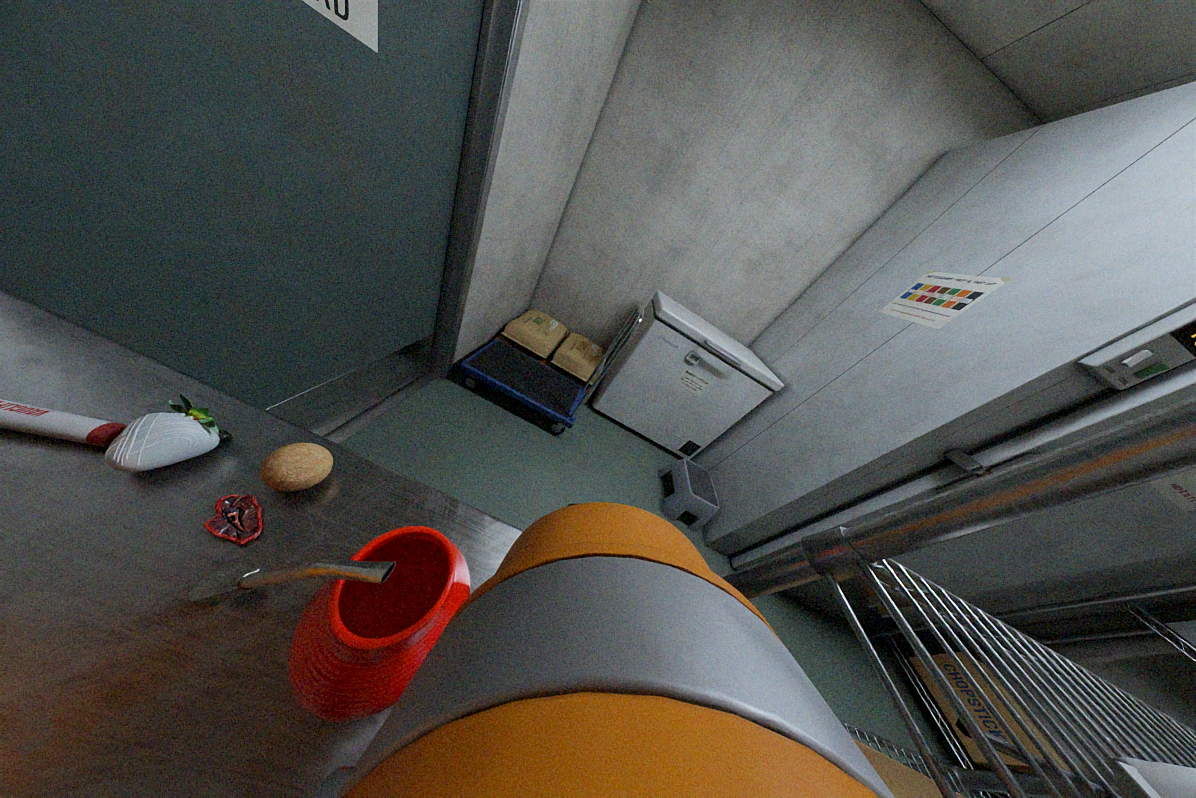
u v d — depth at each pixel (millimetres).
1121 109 842
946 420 843
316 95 473
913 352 1022
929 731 1290
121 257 377
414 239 844
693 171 1563
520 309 2047
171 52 334
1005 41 1086
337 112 511
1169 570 991
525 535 85
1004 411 789
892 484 1005
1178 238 639
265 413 241
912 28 1170
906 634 157
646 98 1435
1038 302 793
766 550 1307
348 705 123
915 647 152
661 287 1945
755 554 1346
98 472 172
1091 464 132
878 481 1013
